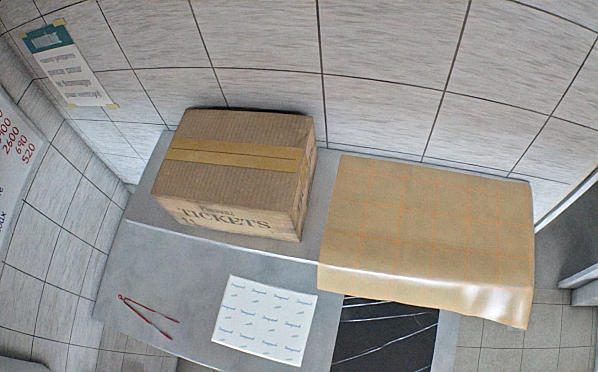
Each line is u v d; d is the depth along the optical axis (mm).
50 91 683
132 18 463
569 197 713
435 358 966
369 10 419
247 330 1020
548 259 1980
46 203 784
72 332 896
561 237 2044
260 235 639
